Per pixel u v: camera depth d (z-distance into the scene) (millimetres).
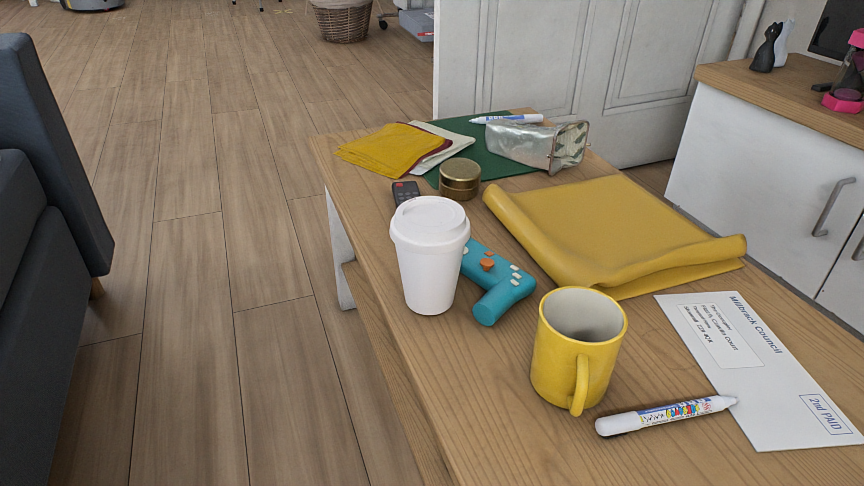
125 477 917
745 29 1670
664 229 785
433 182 903
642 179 1814
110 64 2755
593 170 955
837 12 1219
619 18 1526
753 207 1327
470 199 866
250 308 1266
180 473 923
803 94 1200
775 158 1248
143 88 2474
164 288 1321
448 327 625
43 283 923
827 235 1169
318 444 972
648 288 684
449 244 567
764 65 1313
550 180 922
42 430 814
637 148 1835
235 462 941
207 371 1108
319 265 1404
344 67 2772
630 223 798
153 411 1026
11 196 900
